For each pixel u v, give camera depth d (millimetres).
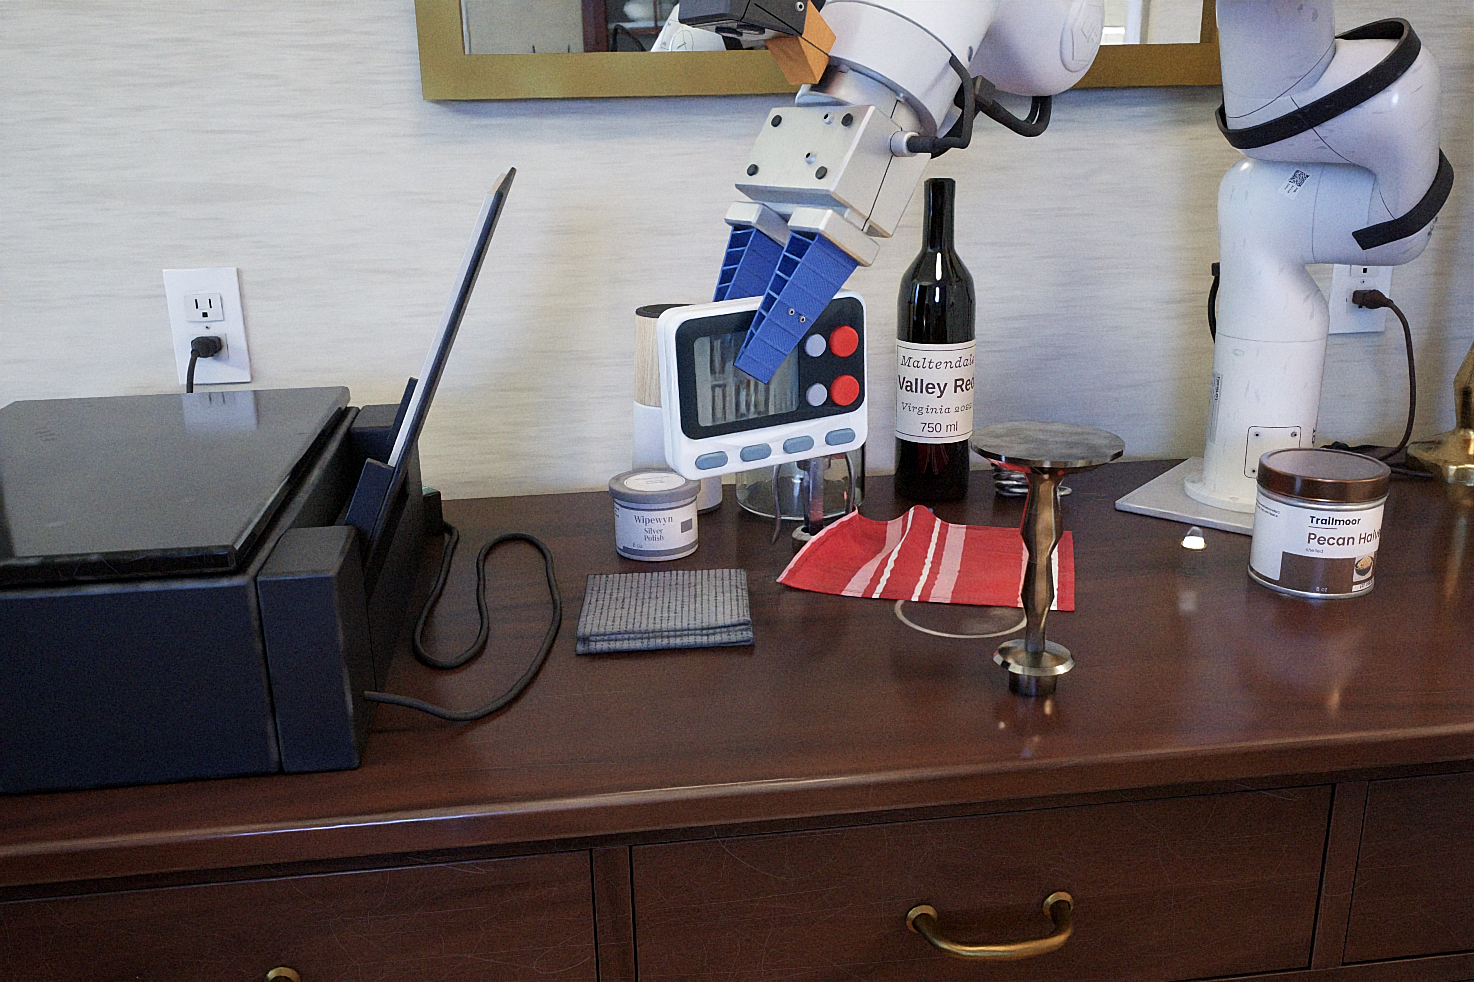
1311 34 976
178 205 1236
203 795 744
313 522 892
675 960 802
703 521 1200
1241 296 1137
